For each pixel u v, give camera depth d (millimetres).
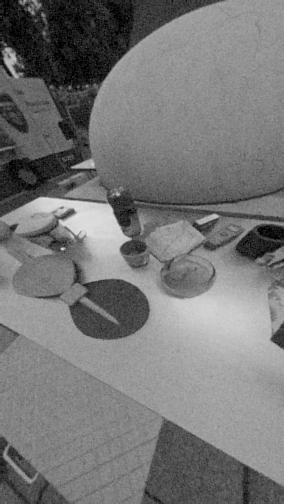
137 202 662
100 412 382
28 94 2930
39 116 3221
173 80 354
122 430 357
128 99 415
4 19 4493
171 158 449
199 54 330
